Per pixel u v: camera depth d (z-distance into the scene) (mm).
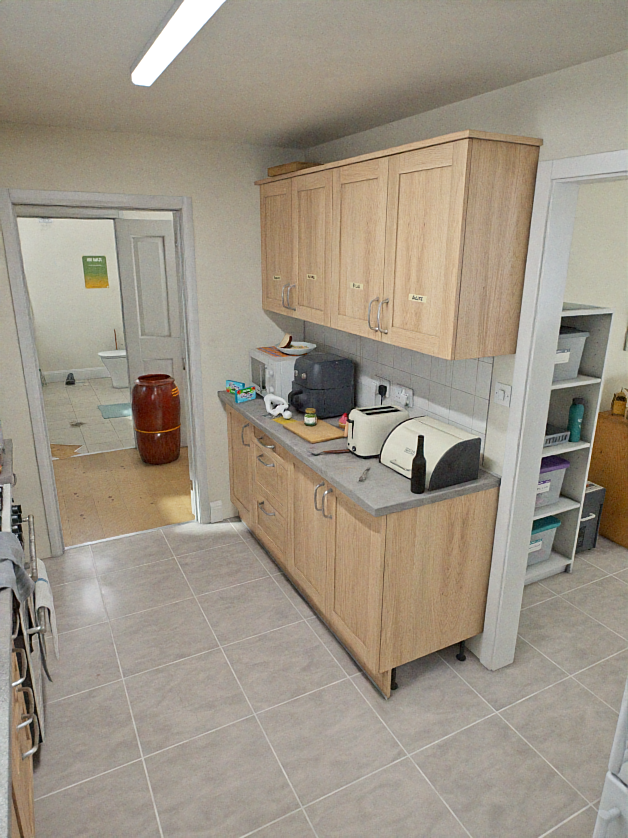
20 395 3040
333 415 3026
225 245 3335
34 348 3054
